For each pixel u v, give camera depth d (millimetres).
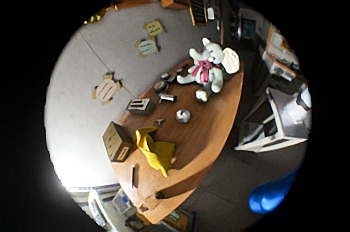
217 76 243
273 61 378
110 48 171
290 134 125
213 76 260
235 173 666
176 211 476
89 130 236
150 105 328
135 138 290
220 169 763
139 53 293
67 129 122
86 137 224
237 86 286
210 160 188
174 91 366
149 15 168
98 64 170
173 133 260
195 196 654
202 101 267
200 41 596
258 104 437
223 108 255
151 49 327
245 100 1116
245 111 1024
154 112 331
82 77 136
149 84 457
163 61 441
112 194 424
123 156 239
